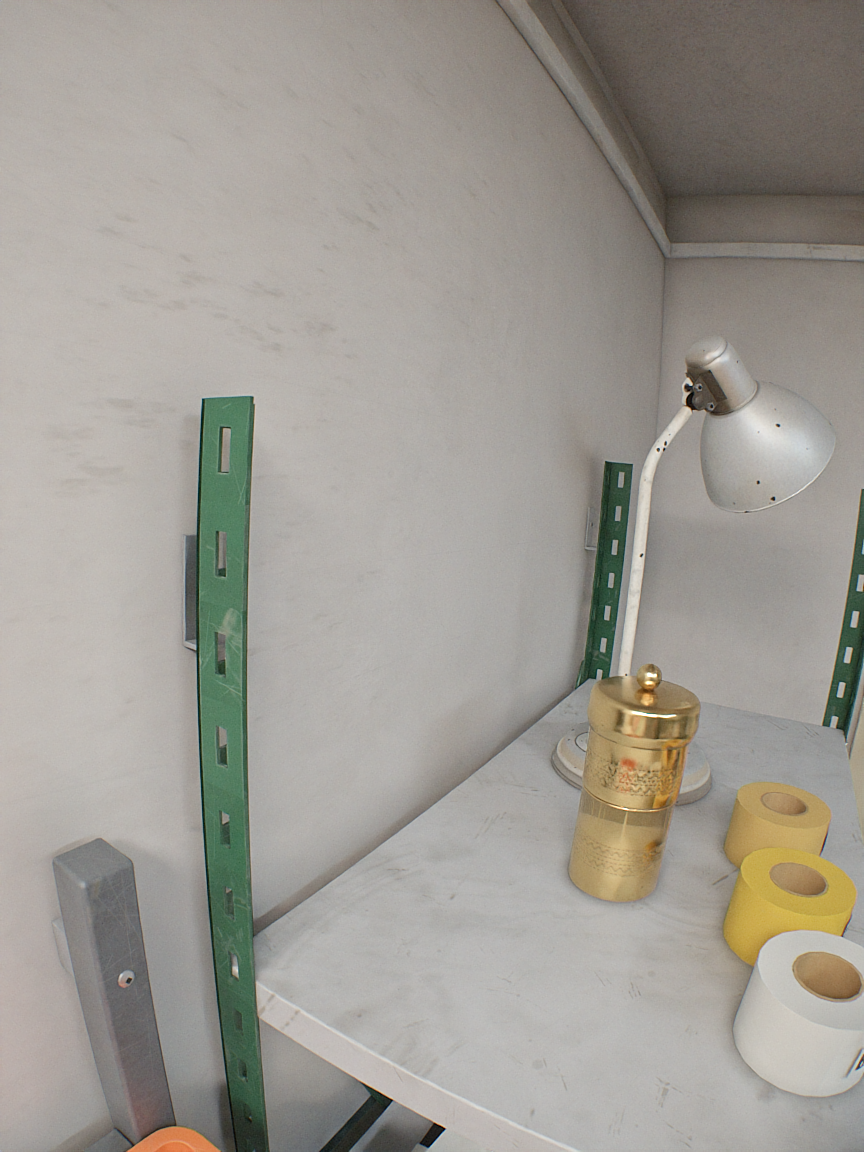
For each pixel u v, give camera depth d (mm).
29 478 256
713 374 597
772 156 953
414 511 530
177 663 343
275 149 338
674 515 1310
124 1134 290
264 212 342
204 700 330
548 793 617
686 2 611
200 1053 387
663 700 429
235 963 361
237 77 302
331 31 352
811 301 1100
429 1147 514
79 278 257
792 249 1092
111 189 259
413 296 483
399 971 368
